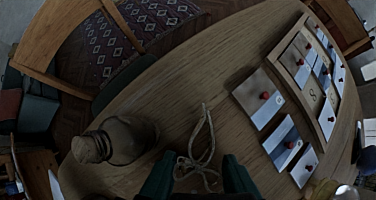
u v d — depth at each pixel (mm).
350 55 446
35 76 160
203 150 138
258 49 153
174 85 148
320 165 123
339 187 51
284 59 136
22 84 560
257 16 163
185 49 155
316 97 135
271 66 143
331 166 119
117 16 267
